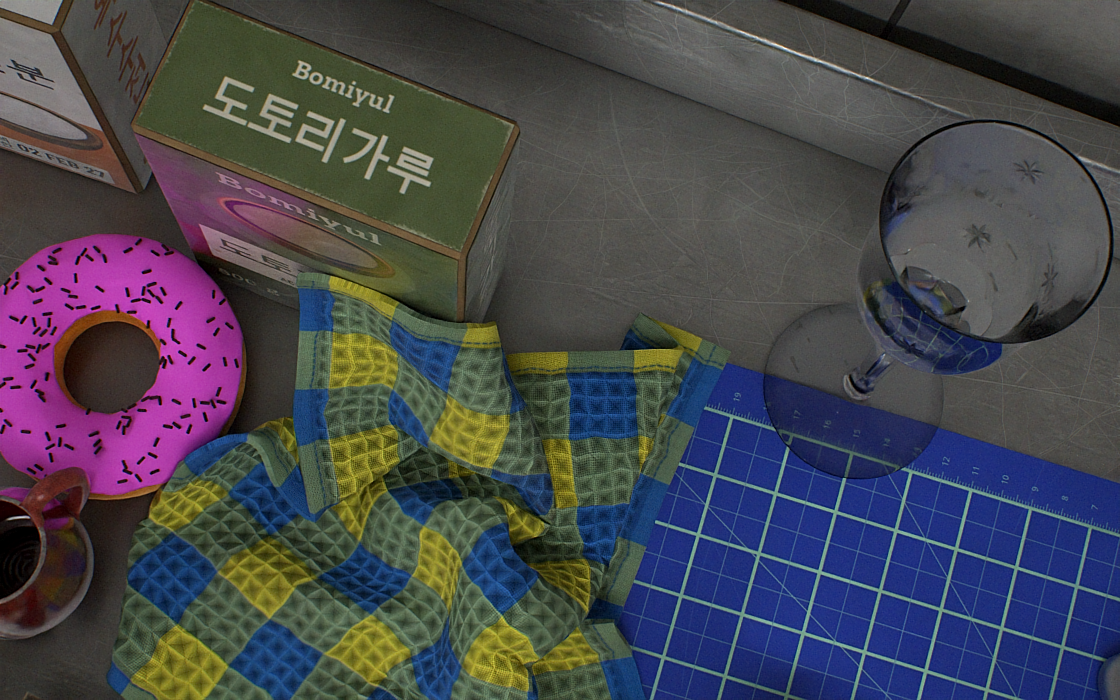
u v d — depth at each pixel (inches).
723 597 28.38
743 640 28.25
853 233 29.94
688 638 28.21
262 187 22.80
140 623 27.29
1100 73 27.67
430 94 22.92
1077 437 29.41
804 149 30.22
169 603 27.43
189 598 27.51
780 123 29.79
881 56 27.27
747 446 28.94
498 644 26.00
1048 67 28.08
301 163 22.62
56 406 27.25
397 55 30.15
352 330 26.88
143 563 27.56
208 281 27.94
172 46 22.89
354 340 26.98
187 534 27.84
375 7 30.31
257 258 26.65
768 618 28.35
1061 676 28.43
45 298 27.51
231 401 27.59
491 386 26.19
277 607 27.31
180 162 23.17
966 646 28.44
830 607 28.45
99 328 28.82
